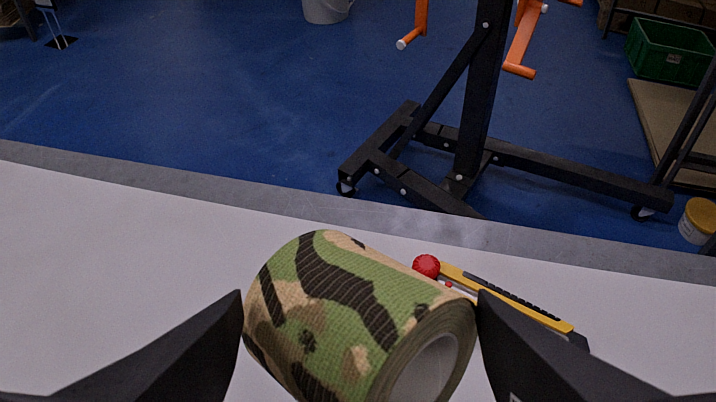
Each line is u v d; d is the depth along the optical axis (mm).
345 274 118
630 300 383
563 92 1944
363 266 121
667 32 2056
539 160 1441
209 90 2048
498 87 1977
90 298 408
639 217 1418
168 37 2448
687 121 1272
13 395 56
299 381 111
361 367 98
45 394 340
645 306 377
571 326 353
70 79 2222
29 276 425
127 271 429
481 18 1032
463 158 1359
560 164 1425
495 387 106
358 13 2514
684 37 2044
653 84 1939
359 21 2444
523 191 1550
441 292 112
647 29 2081
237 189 501
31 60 2432
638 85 1932
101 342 376
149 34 2496
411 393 127
